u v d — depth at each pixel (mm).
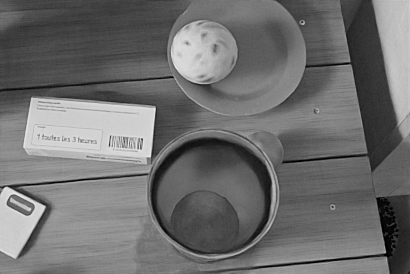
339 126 715
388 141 783
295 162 702
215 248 665
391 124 766
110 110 684
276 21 734
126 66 727
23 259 659
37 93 712
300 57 718
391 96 759
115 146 672
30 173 685
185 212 675
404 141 742
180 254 655
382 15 767
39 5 733
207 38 662
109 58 729
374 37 798
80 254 662
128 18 745
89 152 670
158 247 668
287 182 694
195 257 616
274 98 703
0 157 689
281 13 733
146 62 729
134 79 725
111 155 673
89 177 688
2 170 685
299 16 754
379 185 916
